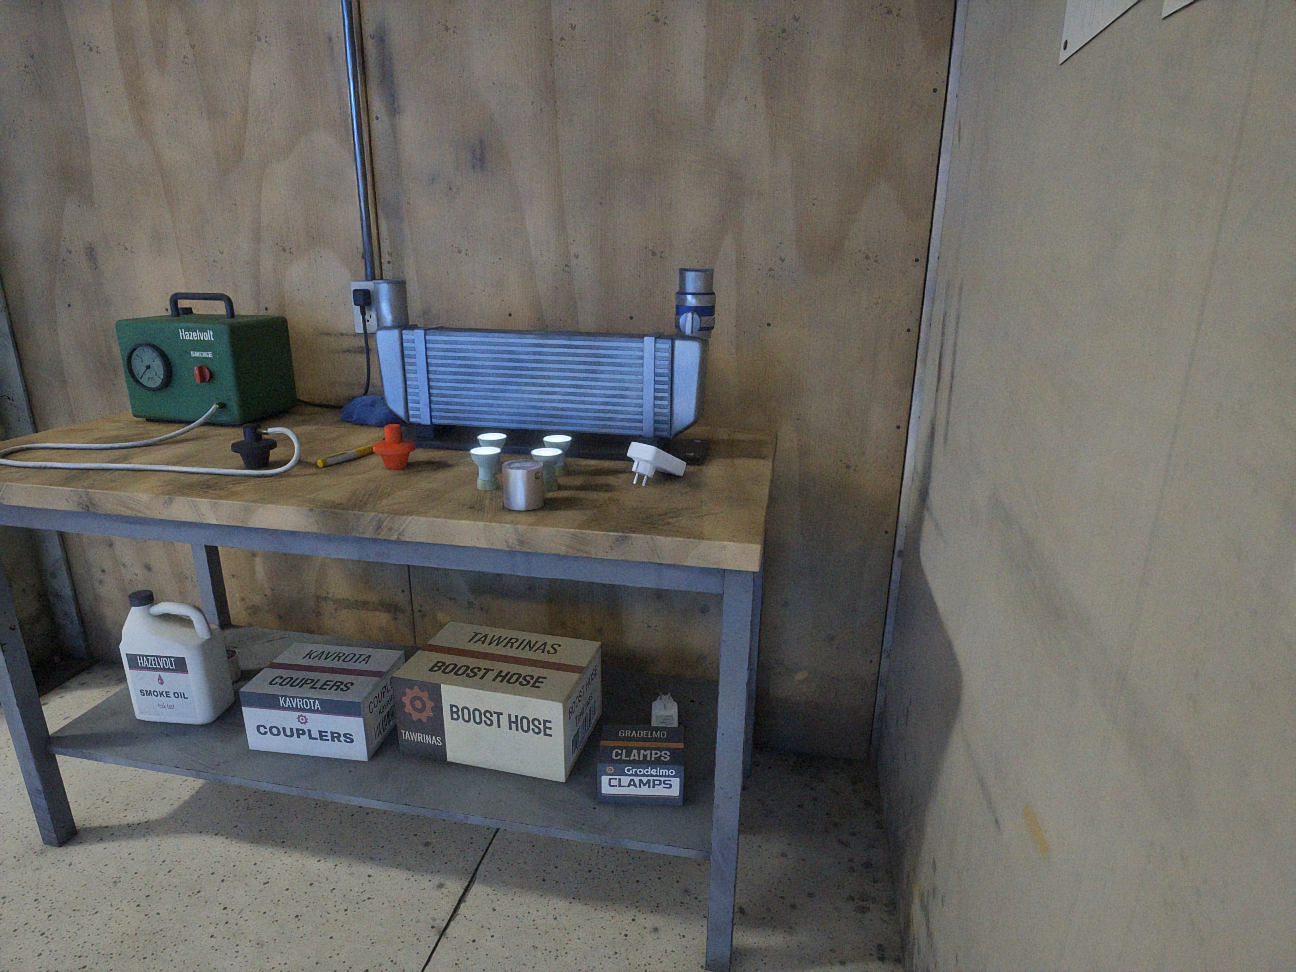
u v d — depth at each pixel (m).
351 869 1.547
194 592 2.147
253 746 1.535
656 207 1.599
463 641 1.621
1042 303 0.850
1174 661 0.513
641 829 1.345
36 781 1.530
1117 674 0.598
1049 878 0.706
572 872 1.551
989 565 0.995
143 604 1.568
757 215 1.566
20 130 1.821
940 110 1.447
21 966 1.313
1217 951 0.437
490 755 1.485
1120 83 0.668
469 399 1.433
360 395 1.862
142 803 1.716
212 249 1.819
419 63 1.600
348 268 1.769
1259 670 0.420
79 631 2.258
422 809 1.390
